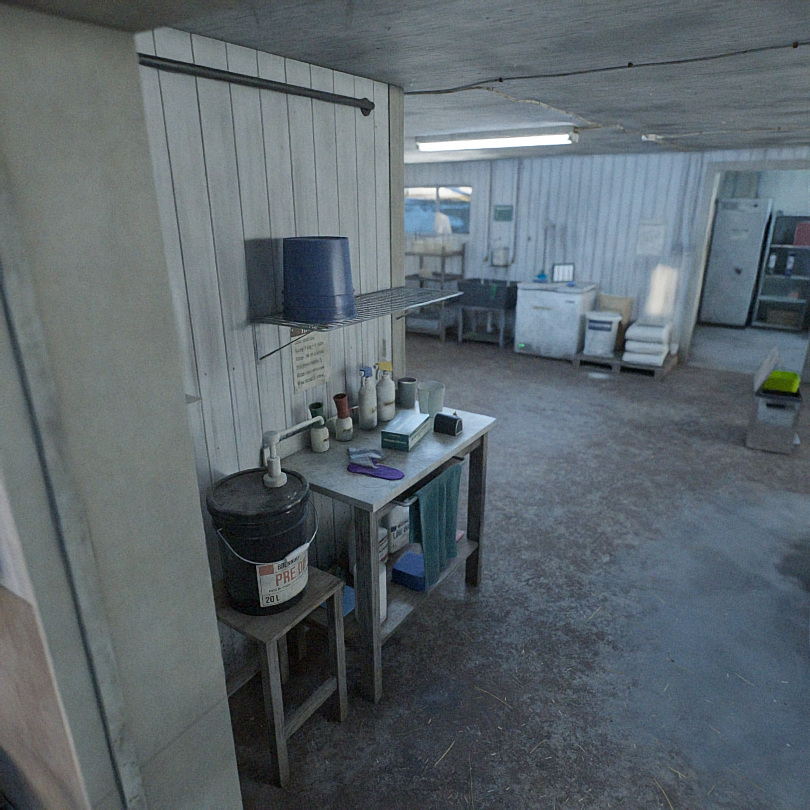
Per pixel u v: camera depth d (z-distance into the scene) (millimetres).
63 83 798
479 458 2611
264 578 1722
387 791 1862
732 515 3462
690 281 6268
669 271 6369
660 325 6149
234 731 2074
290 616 1770
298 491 1767
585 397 5504
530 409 5200
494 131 4002
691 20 1511
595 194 6576
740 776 1905
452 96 2644
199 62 1634
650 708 2161
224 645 2144
